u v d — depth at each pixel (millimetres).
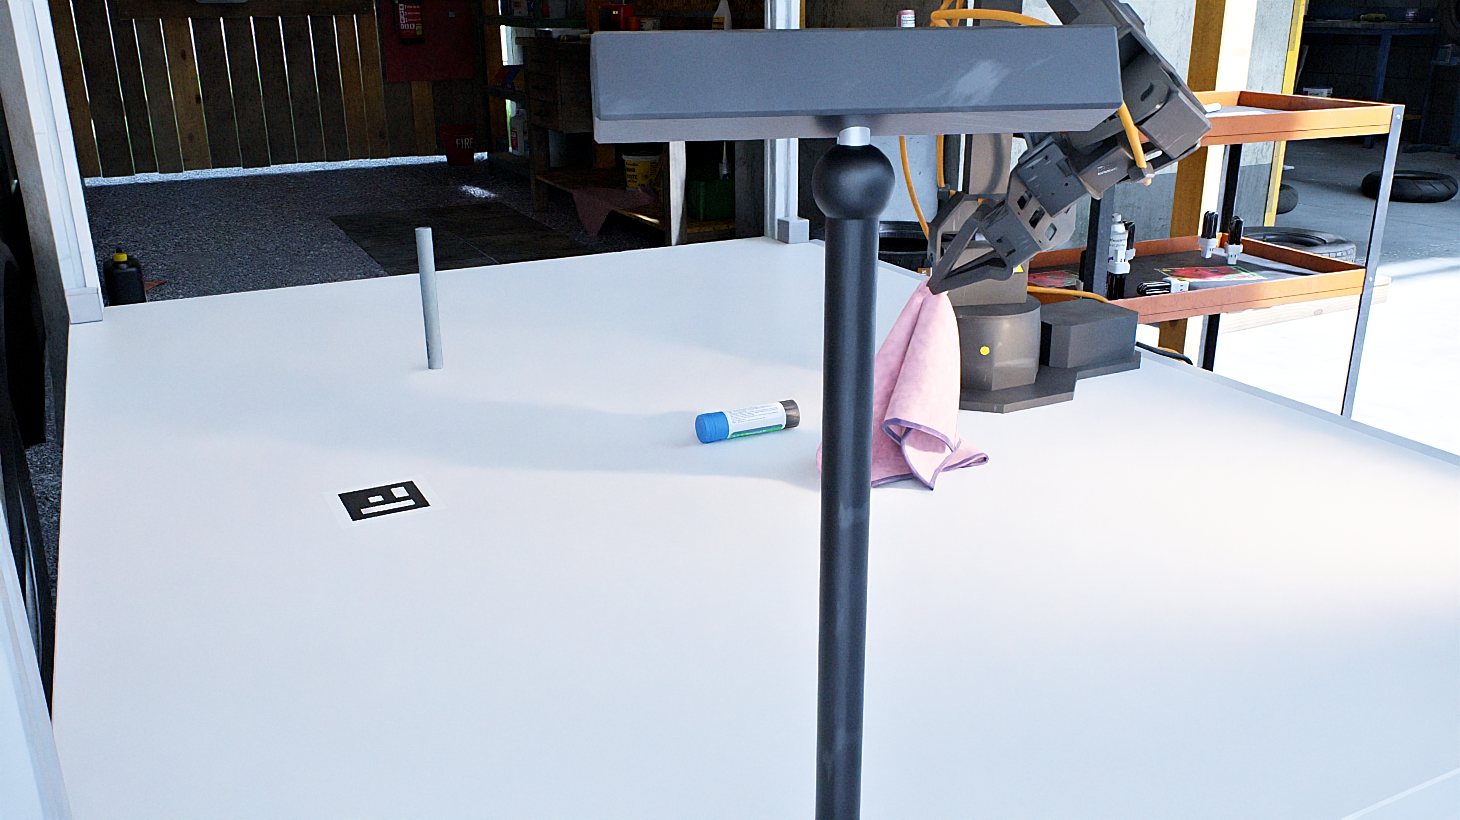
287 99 7935
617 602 803
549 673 721
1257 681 706
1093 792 610
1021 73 388
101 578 843
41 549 2117
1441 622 769
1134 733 658
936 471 999
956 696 694
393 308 1548
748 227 4724
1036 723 668
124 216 6531
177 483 1004
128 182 7708
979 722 669
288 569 853
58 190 1474
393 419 1149
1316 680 706
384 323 1479
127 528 921
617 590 819
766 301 1566
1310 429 1101
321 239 5893
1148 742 650
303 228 6171
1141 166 844
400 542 893
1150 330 4216
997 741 652
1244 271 2744
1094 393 1203
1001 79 387
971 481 993
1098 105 391
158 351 1373
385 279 1704
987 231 846
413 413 1165
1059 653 737
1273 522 913
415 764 637
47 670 1966
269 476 1017
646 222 5198
